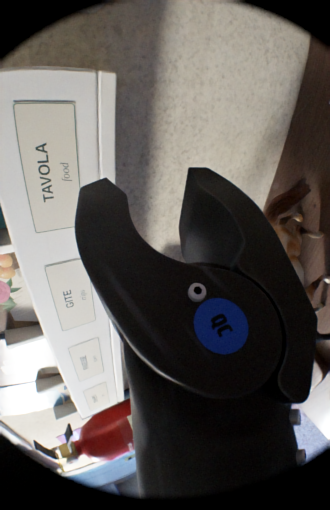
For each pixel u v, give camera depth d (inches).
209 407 2.57
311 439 48.97
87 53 6.36
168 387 2.67
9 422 14.14
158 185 10.54
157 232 12.06
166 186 10.80
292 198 11.26
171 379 2.36
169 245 13.10
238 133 11.35
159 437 2.48
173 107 8.88
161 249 12.92
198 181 4.74
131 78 7.49
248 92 10.28
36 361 10.27
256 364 2.50
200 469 2.15
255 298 3.00
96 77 4.85
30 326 8.92
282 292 3.09
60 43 5.79
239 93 10.07
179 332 2.65
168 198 11.25
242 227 3.75
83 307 8.47
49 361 10.62
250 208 4.10
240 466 2.11
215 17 7.51
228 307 2.88
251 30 8.50
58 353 9.10
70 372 10.23
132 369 2.79
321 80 10.41
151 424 2.54
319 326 13.66
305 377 2.44
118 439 16.29
